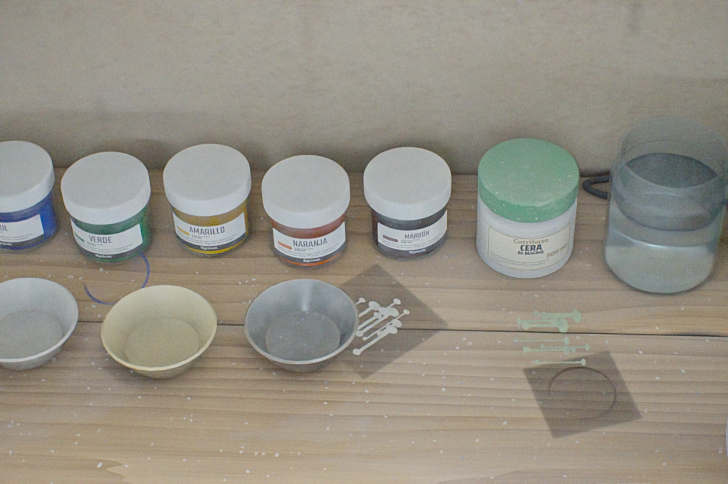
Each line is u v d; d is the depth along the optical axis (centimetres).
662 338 127.6
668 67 133.3
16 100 139.8
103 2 131.9
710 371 125.1
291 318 129.5
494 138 139.8
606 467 118.9
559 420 122.1
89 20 133.3
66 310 128.9
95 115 140.5
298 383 125.4
